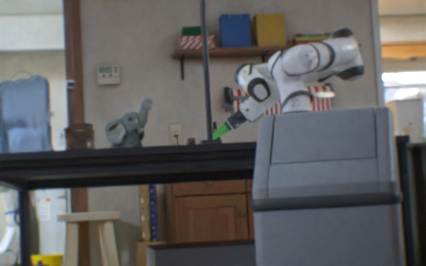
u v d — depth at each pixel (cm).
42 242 808.0
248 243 285.3
